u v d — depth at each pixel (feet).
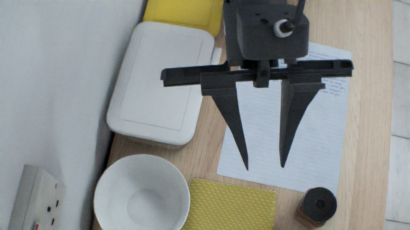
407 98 5.701
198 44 2.397
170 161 2.544
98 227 2.444
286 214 2.456
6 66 1.242
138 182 2.465
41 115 1.582
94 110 2.220
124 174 2.417
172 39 2.407
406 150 5.497
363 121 2.604
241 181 2.510
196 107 2.299
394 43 5.941
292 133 1.292
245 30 0.953
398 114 5.636
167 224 2.385
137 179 2.458
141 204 2.460
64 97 1.777
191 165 2.537
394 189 5.357
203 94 1.213
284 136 1.300
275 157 2.542
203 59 2.375
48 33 1.485
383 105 2.633
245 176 2.513
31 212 1.464
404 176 5.402
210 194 2.444
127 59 2.379
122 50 2.506
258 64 1.199
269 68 1.201
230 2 1.195
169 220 2.394
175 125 2.269
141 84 2.334
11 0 1.171
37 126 1.565
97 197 2.289
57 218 1.708
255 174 2.514
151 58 2.376
